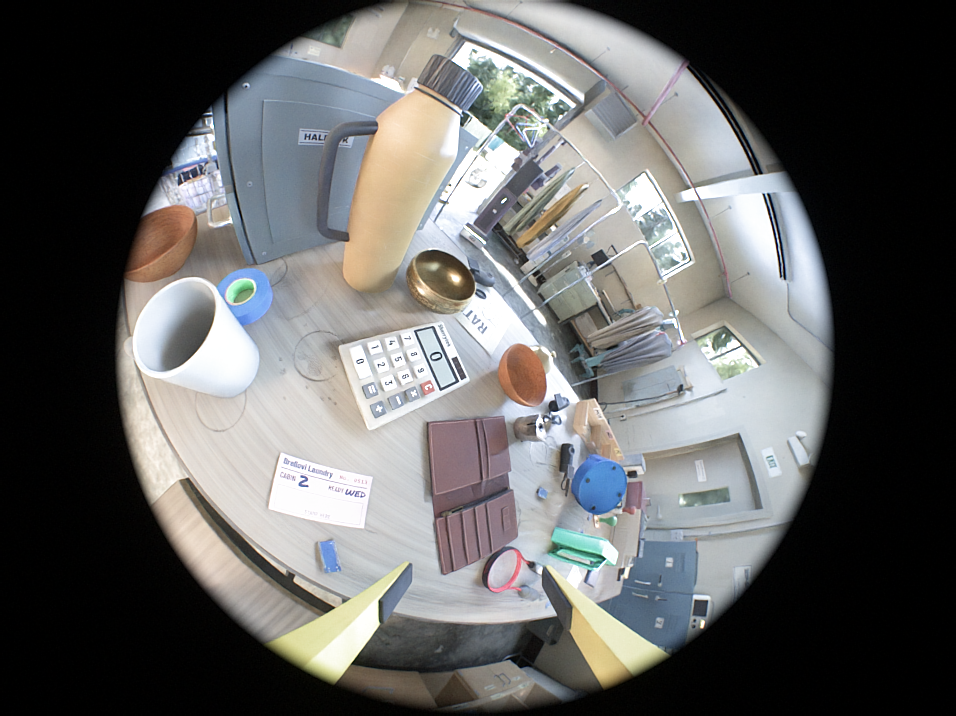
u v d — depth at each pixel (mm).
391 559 121
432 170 109
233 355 75
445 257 290
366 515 132
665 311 2446
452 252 395
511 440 293
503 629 575
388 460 172
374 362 185
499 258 2734
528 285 3034
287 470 104
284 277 156
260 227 101
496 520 206
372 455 164
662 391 1865
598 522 348
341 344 186
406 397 198
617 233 2235
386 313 238
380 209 127
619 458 521
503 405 313
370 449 166
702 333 1808
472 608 124
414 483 178
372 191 111
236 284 103
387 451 176
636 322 1265
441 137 86
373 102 73
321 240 190
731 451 740
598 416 482
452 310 258
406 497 165
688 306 2118
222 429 74
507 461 260
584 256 2763
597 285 2944
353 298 213
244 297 117
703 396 1302
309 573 67
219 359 60
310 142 73
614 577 333
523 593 155
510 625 616
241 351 85
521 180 1545
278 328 141
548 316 3059
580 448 435
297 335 154
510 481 258
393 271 217
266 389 117
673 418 1530
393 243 168
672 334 2310
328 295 191
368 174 100
